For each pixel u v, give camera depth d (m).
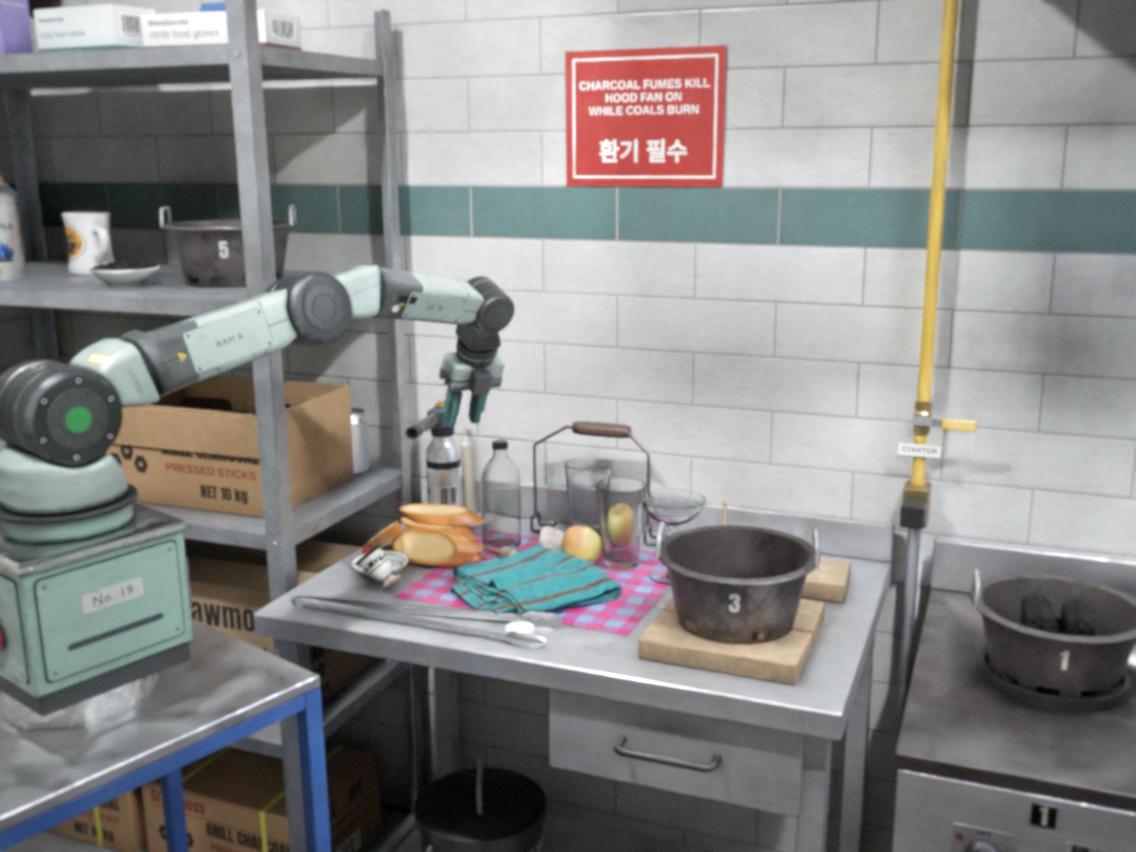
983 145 1.819
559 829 2.322
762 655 1.565
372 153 2.230
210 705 1.421
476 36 2.095
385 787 2.587
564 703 1.647
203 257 1.989
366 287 1.606
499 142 2.126
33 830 1.218
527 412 2.233
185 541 2.333
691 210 2.020
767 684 1.549
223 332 1.451
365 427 2.265
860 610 1.792
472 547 1.967
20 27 2.127
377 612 1.760
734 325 2.038
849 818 2.090
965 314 1.888
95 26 1.954
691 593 1.599
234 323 1.462
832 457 2.027
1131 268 1.780
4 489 1.309
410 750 2.466
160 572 1.373
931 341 1.872
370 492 2.175
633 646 1.669
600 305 2.125
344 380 2.376
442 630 1.729
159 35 1.915
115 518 1.346
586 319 2.142
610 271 2.102
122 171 2.467
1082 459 1.871
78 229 2.192
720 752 1.570
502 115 2.111
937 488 1.970
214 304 1.857
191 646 1.589
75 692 1.317
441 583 1.911
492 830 1.985
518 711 2.403
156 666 1.396
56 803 1.232
